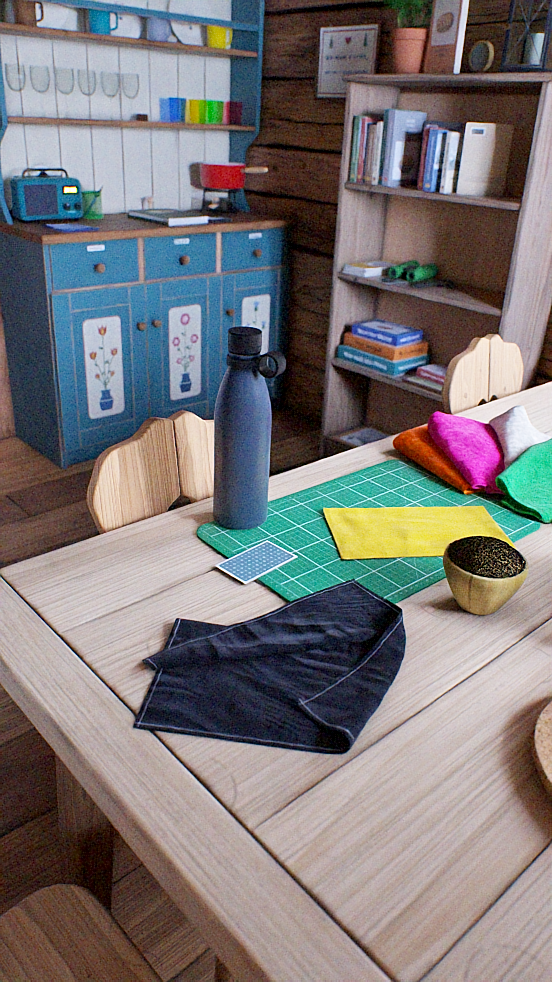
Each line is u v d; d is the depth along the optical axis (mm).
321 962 533
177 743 712
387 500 1183
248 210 3480
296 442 3352
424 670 823
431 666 830
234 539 1053
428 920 565
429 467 1272
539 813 658
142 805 647
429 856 614
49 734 743
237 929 552
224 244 3121
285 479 1243
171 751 705
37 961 823
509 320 2389
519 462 1200
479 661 841
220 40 3057
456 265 2756
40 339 2827
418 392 2724
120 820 654
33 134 2858
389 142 2548
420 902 577
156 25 2865
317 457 3213
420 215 2816
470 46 2512
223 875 590
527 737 739
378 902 576
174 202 3366
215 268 3134
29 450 3146
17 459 3061
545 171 2227
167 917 1348
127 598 920
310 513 1132
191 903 582
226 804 652
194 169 3373
